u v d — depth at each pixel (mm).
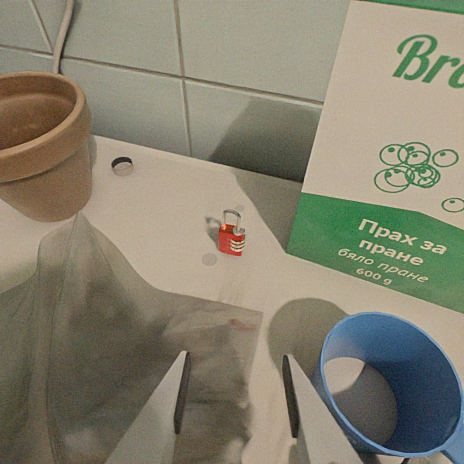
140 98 369
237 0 263
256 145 364
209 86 330
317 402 120
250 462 195
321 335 241
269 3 257
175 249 288
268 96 317
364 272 262
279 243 292
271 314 251
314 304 256
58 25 334
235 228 263
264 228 302
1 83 279
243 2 263
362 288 265
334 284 267
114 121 410
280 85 304
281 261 280
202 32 291
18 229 303
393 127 169
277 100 316
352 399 215
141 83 354
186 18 287
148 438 107
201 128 372
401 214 206
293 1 251
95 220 309
